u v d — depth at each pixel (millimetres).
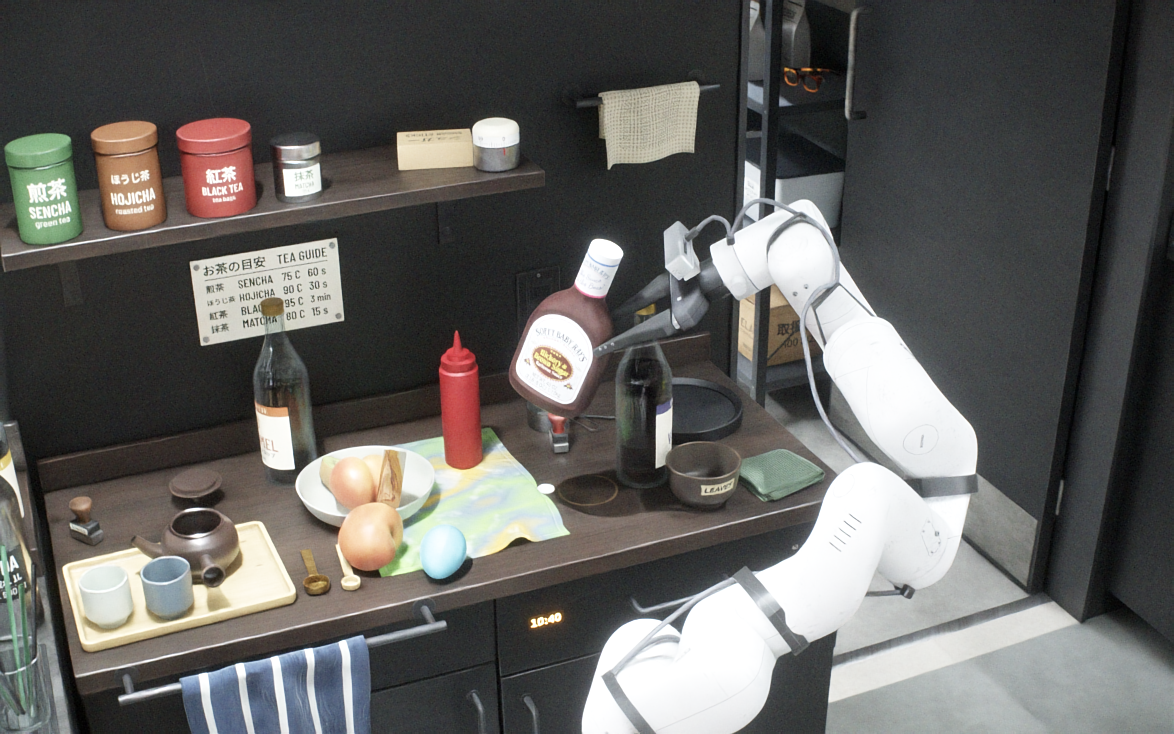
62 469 2045
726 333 2420
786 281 1633
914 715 2873
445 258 2161
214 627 1764
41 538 2008
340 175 1934
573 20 2078
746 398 2292
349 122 2013
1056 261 2927
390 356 2194
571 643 1973
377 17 1964
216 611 1767
